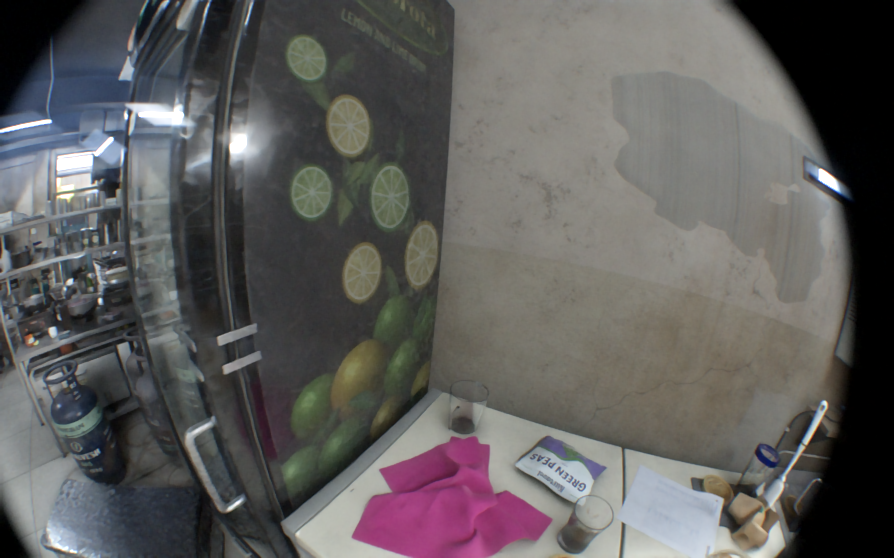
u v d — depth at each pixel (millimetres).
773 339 400
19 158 1654
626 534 397
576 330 737
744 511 282
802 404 326
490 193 769
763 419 429
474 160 765
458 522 470
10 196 1726
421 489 541
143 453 1326
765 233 373
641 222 578
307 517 468
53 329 997
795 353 349
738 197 402
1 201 1564
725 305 487
